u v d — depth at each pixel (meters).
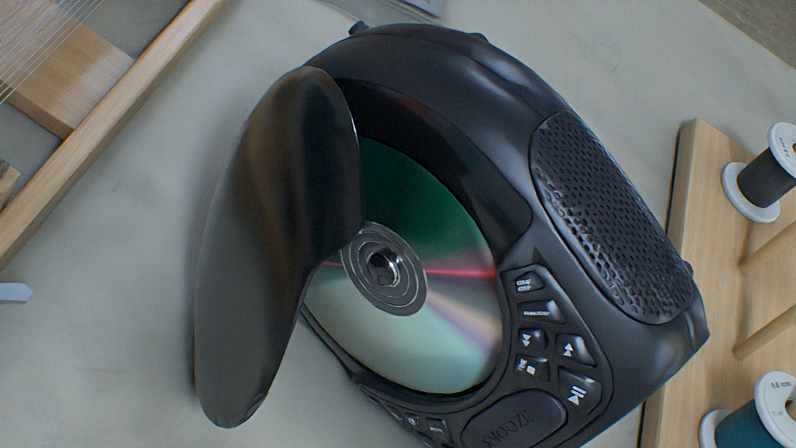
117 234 0.578
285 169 0.472
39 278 0.545
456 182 0.482
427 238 0.504
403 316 0.537
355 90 0.499
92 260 0.564
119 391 0.534
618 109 0.837
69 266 0.556
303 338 0.599
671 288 0.489
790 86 0.972
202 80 0.659
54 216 0.566
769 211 0.815
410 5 0.785
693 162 0.811
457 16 0.804
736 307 0.749
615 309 0.478
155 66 0.604
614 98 0.842
